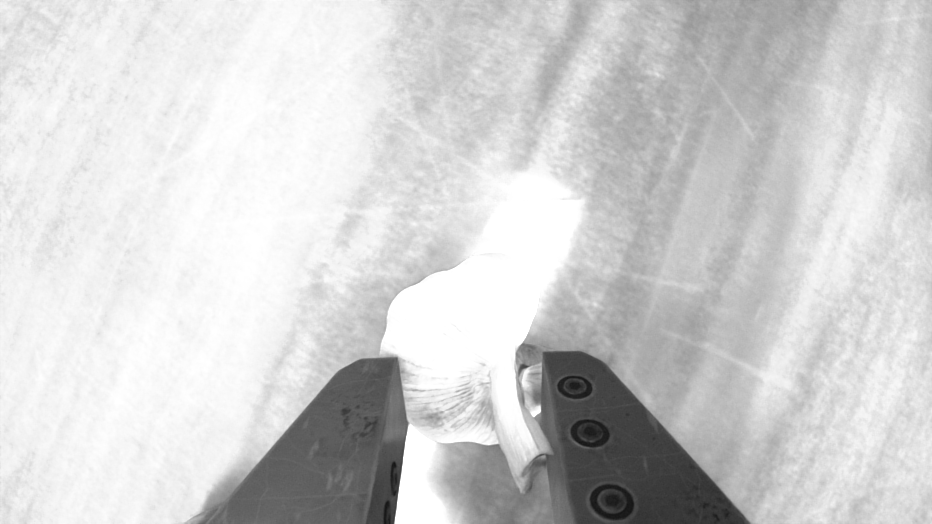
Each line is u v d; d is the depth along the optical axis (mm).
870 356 228
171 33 255
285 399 237
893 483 222
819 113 239
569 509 96
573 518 94
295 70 250
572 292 236
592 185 240
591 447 109
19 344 244
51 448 238
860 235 233
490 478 230
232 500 102
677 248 236
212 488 234
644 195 239
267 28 253
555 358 136
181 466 235
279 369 238
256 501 101
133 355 241
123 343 242
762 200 237
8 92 256
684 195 238
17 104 255
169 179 248
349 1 252
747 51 243
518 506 229
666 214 238
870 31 242
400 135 245
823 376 229
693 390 231
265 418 236
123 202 248
